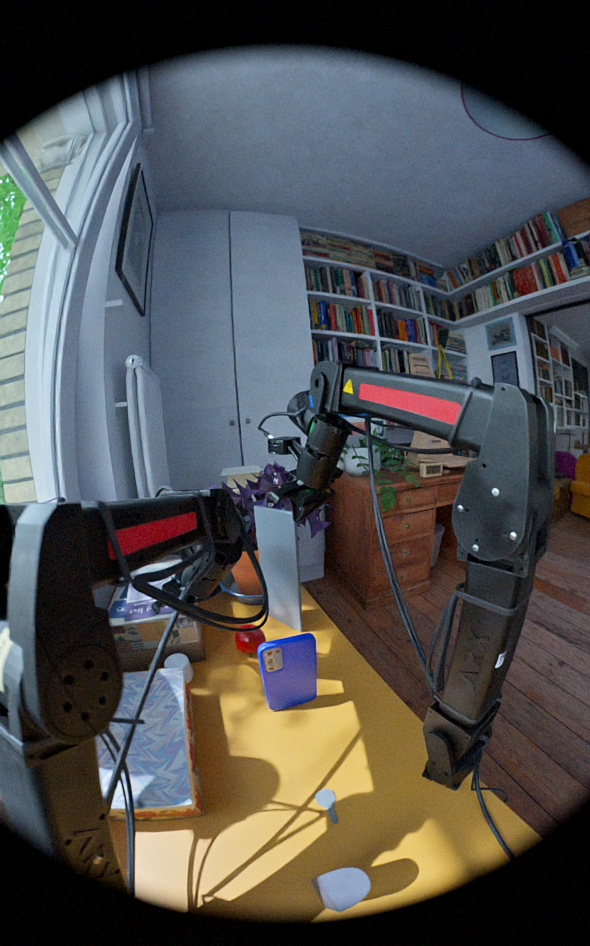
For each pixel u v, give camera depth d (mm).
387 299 1725
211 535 286
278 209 1271
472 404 157
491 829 84
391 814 149
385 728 280
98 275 613
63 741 57
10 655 65
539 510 130
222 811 170
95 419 708
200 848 116
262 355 1472
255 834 141
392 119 485
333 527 1889
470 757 158
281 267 1403
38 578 74
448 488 1409
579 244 636
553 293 995
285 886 76
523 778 309
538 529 138
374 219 1338
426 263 1768
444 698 188
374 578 1399
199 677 409
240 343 1420
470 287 1651
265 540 550
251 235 1299
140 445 884
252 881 81
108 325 696
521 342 1468
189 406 1436
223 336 1413
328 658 448
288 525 495
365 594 1440
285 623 562
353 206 1222
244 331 1414
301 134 649
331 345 1687
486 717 160
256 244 1322
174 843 117
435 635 207
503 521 134
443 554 1880
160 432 1099
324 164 863
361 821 148
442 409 183
